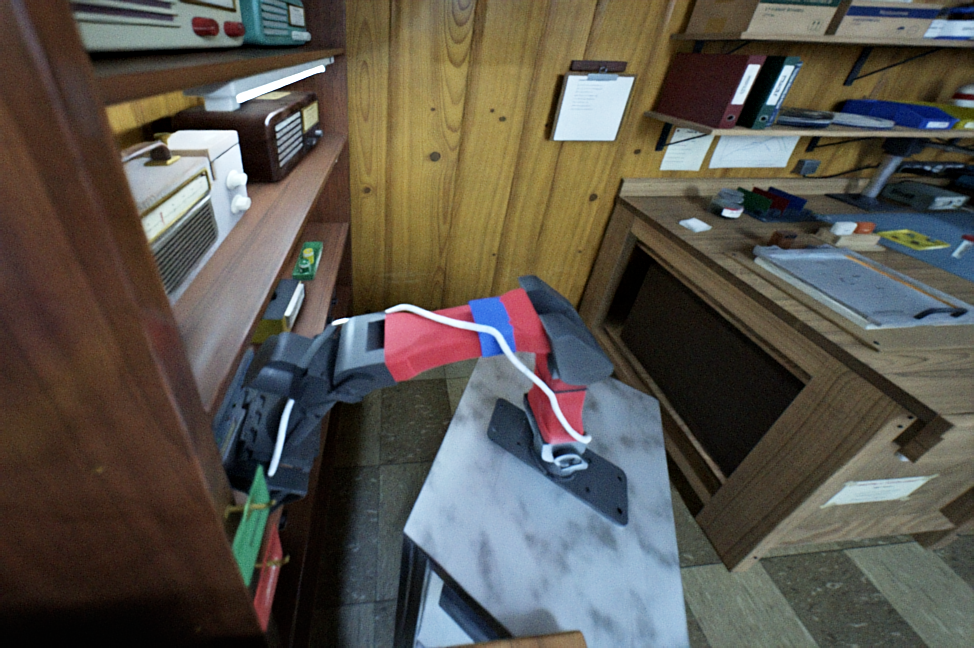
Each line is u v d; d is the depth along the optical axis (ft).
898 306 2.040
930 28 2.699
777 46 3.160
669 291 3.199
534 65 3.065
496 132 3.298
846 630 2.176
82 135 0.409
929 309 1.881
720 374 2.693
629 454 1.654
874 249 2.761
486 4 2.814
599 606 1.200
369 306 4.123
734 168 3.698
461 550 1.323
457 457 1.620
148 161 1.142
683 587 2.329
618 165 3.572
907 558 2.498
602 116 3.179
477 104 3.164
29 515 0.713
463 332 1.149
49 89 0.372
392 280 3.977
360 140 3.221
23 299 0.483
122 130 1.852
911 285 2.232
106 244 0.457
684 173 3.674
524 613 1.180
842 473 1.854
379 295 4.061
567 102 3.094
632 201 3.526
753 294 2.286
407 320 1.235
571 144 3.416
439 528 1.381
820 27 2.513
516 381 1.996
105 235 0.452
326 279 2.563
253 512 0.855
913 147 3.296
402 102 3.098
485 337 1.118
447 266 3.960
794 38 2.453
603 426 1.773
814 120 2.830
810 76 3.313
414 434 3.187
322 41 2.658
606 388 1.972
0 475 0.649
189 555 0.844
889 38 2.511
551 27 2.934
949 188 3.845
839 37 2.477
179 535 0.799
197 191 1.162
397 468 2.929
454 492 1.493
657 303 3.336
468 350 1.150
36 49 0.355
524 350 1.154
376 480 2.844
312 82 2.782
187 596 0.944
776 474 2.130
